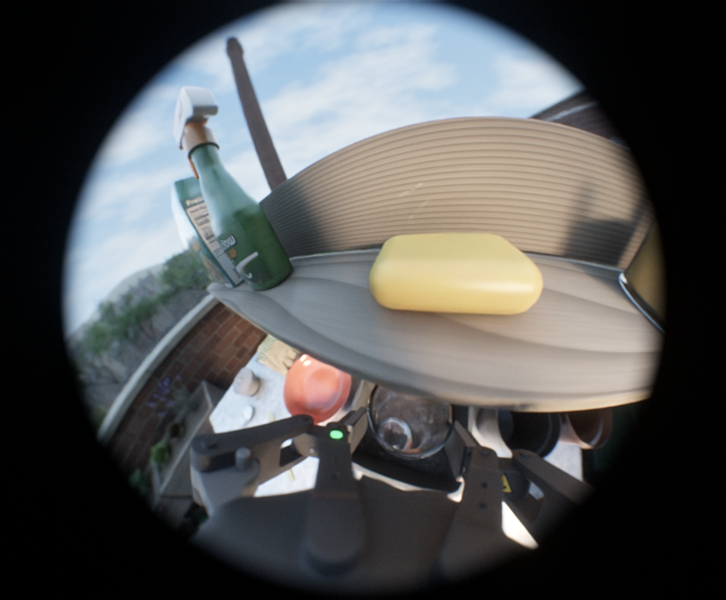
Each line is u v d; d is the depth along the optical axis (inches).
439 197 3.43
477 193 2.85
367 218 4.83
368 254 5.22
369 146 3.06
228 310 28.66
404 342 2.13
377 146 3.00
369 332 2.46
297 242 7.08
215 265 5.97
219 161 2.59
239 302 5.12
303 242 6.92
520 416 5.60
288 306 3.78
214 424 9.75
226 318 28.01
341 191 4.41
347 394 10.80
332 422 2.36
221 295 7.10
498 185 2.42
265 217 4.19
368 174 3.71
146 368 9.19
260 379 15.19
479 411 7.91
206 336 23.12
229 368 27.72
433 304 2.02
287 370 14.64
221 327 26.73
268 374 15.71
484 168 2.33
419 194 3.61
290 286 4.79
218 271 6.38
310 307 3.48
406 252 2.28
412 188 3.56
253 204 3.62
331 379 13.60
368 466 5.77
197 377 19.51
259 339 37.21
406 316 2.53
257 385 14.10
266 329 3.31
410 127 2.35
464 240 2.21
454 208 3.44
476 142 1.98
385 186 3.81
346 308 3.12
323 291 3.92
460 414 7.39
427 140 2.46
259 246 4.12
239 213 3.28
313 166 3.97
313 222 5.81
